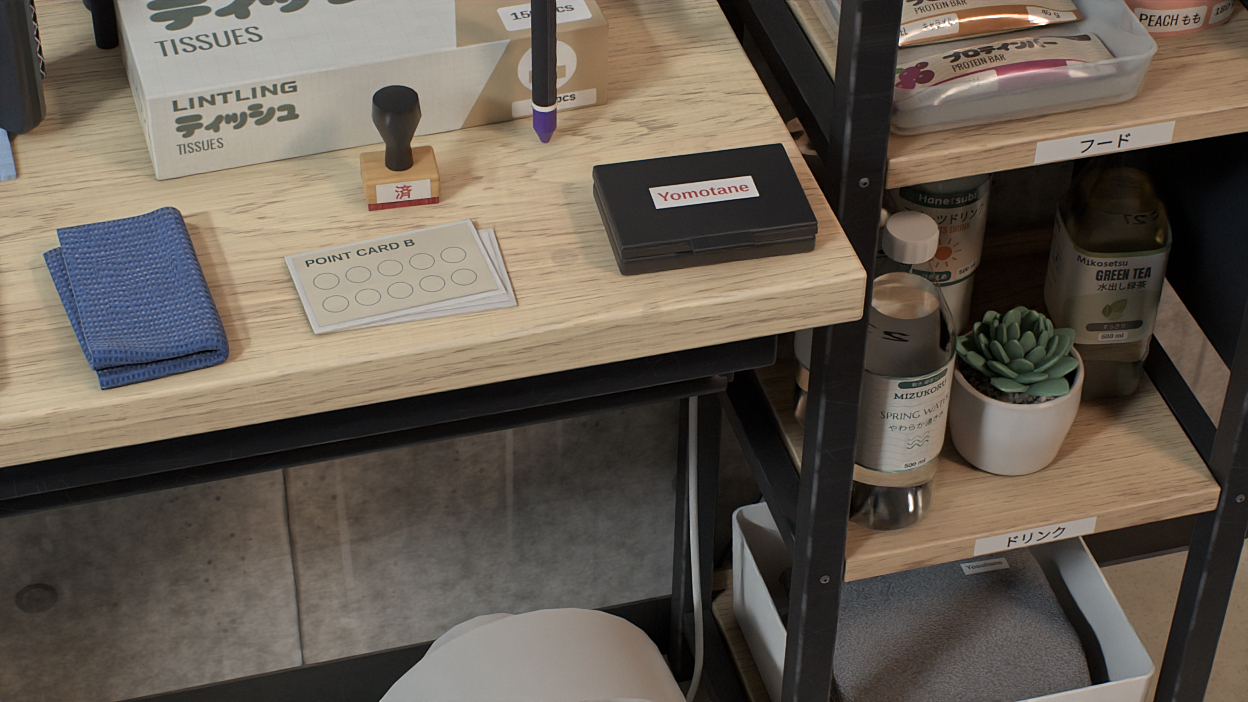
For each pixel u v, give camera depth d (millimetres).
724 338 1171
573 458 1765
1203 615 1629
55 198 1202
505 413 1253
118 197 1203
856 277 1169
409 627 1832
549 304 1148
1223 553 1592
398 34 1223
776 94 1602
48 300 1144
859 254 1337
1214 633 1645
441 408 1195
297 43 1216
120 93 1268
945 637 1726
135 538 1700
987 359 1528
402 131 1172
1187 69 1370
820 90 1354
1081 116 1335
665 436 1776
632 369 1213
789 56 1378
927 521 1526
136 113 1255
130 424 1106
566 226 1192
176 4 1240
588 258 1174
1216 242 1562
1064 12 1392
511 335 1133
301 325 1134
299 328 1132
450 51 1216
